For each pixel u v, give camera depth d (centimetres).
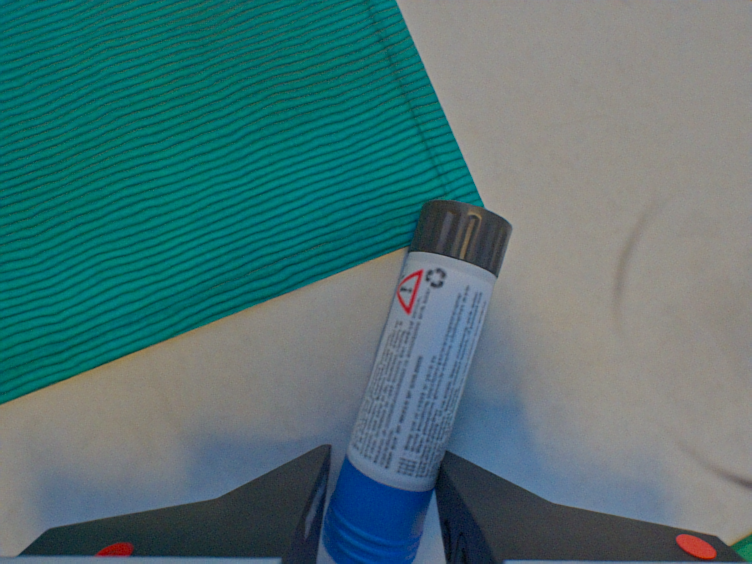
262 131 12.3
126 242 12.0
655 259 12.2
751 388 11.9
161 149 12.3
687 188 12.4
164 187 12.2
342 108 12.4
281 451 11.7
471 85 12.7
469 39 12.9
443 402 9.4
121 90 12.4
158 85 12.5
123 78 12.5
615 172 12.5
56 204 12.1
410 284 9.9
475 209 9.5
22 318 11.8
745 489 11.6
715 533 11.5
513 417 11.8
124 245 12.0
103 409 11.8
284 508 6.7
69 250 12.0
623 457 11.7
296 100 12.4
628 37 12.9
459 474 8.8
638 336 12.0
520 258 12.2
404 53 12.6
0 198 12.1
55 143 12.3
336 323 12.0
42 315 11.8
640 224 12.3
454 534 8.0
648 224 12.3
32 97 12.4
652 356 11.9
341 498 9.6
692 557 5.6
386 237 12.0
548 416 11.8
